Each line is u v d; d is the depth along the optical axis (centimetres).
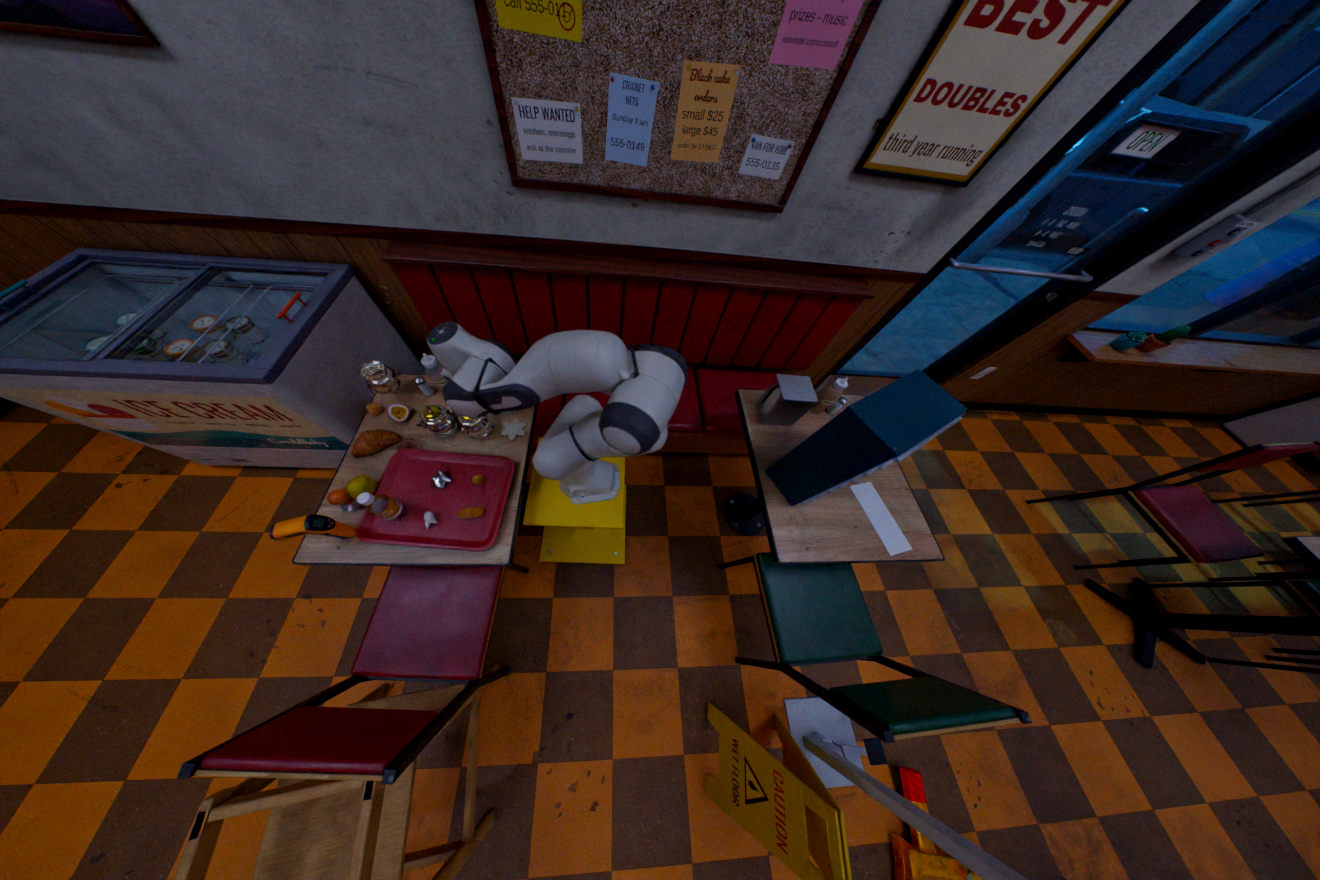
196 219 108.6
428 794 109.2
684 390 158.3
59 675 114.7
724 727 117.2
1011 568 173.2
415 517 87.4
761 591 117.7
